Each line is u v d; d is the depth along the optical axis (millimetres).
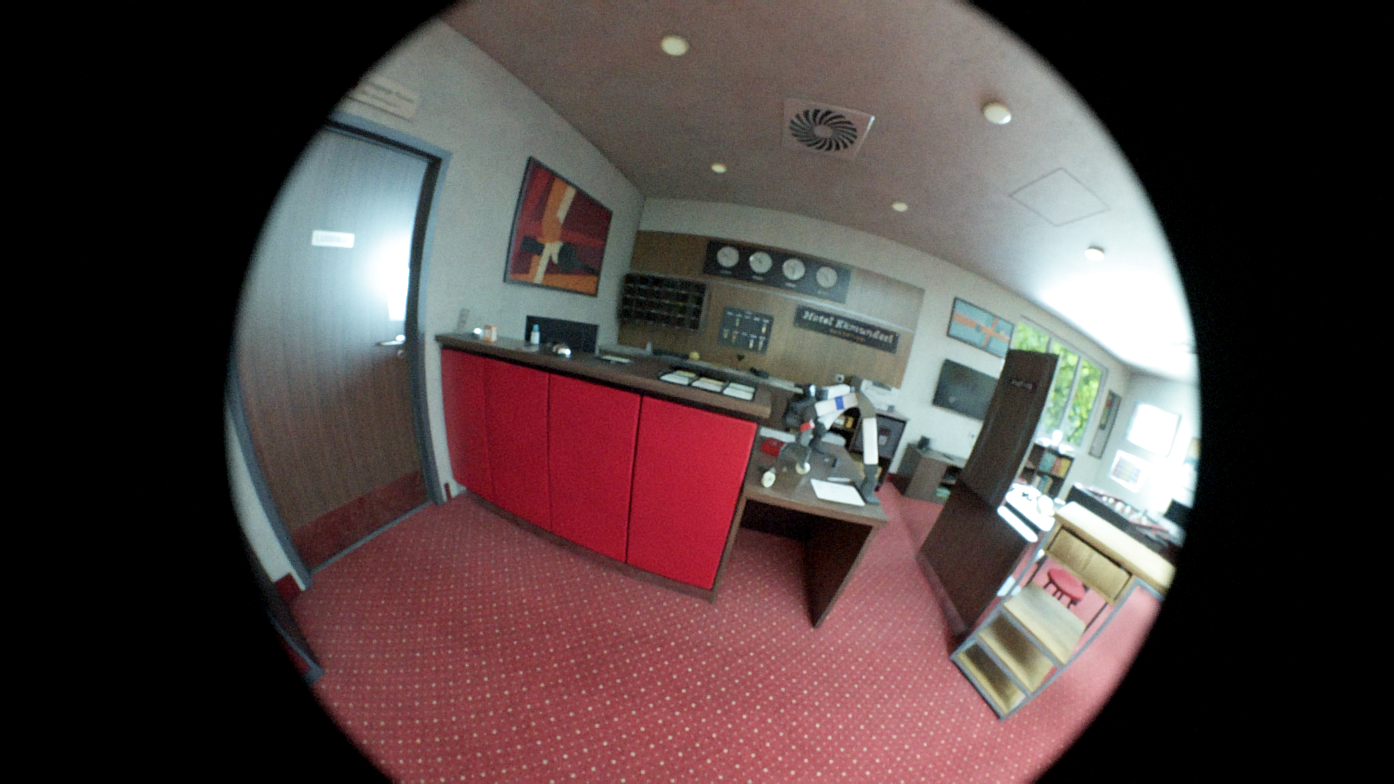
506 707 610
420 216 905
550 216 1748
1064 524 687
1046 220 1044
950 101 687
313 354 593
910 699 827
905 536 2173
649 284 3200
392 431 1099
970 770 422
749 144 1653
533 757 483
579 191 1908
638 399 1097
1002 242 1620
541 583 1202
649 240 3070
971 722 632
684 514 1190
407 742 311
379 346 936
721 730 736
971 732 586
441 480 1419
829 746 670
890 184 1637
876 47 577
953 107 713
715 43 764
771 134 1478
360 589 681
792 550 1866
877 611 1379
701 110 1330
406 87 423
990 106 571
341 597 585
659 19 621
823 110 1106
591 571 1376
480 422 1304
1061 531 692
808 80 913
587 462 1216
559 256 2015
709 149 1807
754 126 1425
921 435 2947
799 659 1077
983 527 1289
